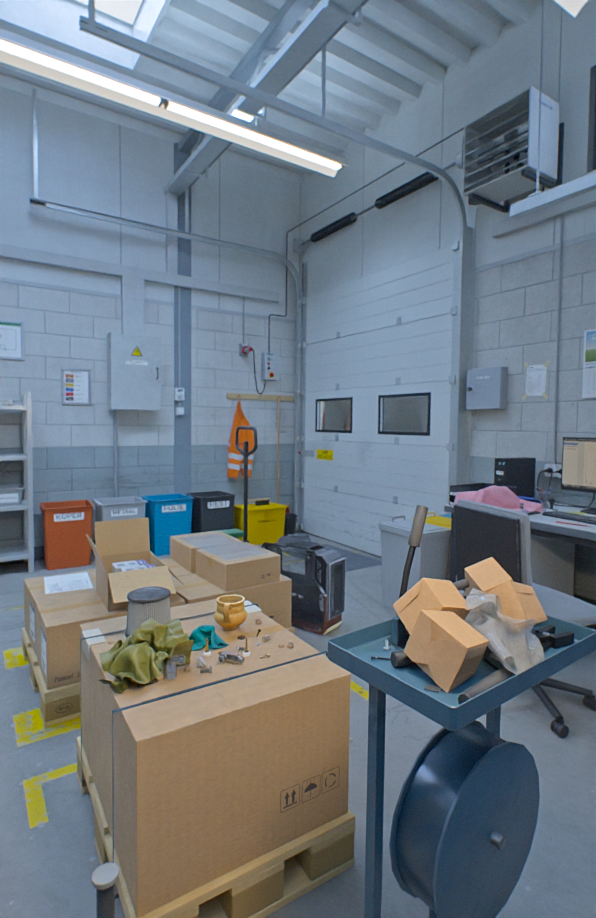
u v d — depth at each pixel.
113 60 3.936
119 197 4.812
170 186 4.880
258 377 5.722
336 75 4.142
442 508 4.140
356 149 5.044
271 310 5.770
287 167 5.537
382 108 4.480
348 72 4.151
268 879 1.288
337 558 3.064
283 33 3.523
